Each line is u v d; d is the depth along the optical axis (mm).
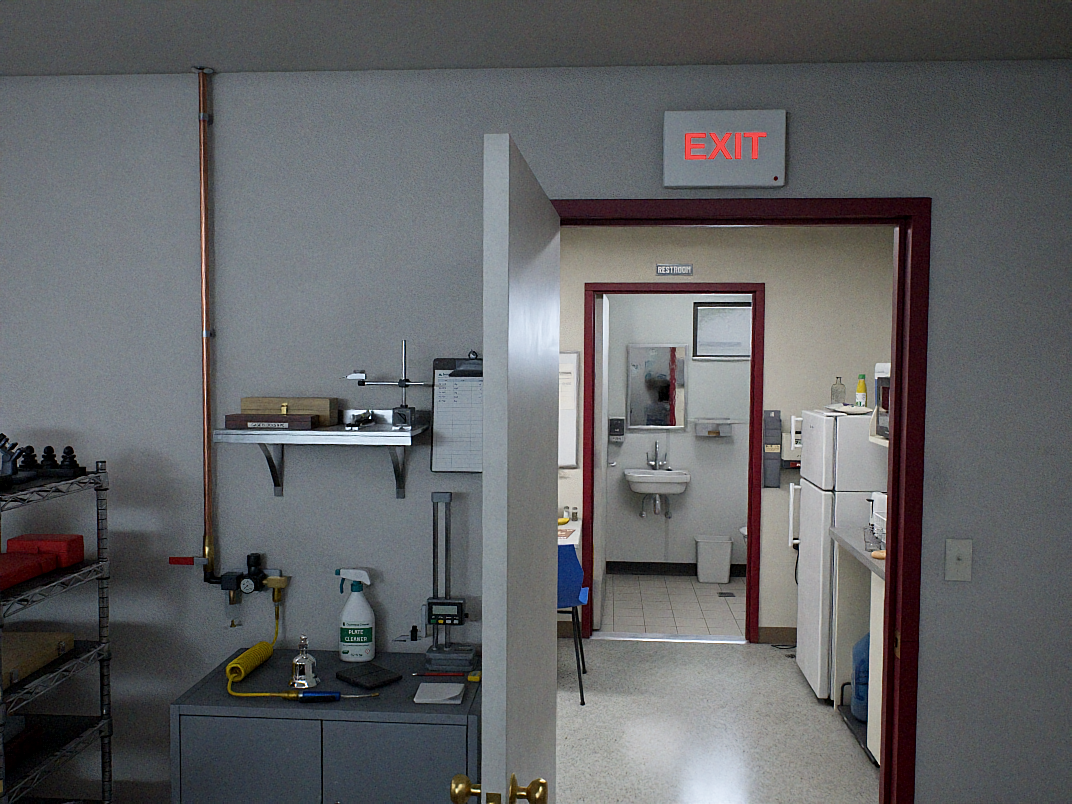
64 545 2327
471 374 2597
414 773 2235
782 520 5657
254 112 2634
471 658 2525
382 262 2629
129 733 2760
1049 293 2498
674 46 2383
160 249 2675
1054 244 2491
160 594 2730
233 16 2188
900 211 2505
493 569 1616
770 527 5664
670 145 2508
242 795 2270
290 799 2262
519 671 1798
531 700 2007
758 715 4567
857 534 4412
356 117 2613
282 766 2259
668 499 7332
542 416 2160
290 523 2689
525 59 2496
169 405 2698
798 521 5650
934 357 2530
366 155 2617
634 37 2316
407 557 2669
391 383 2490
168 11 2159
